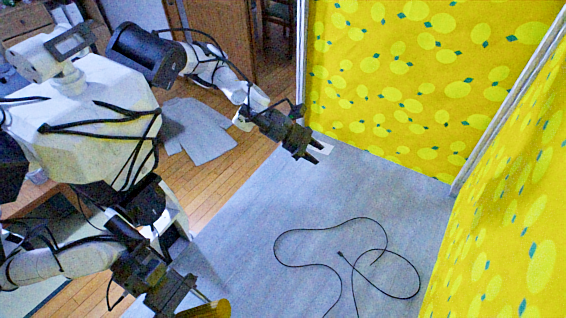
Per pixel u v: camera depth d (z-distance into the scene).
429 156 1.157
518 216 0.487
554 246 0.346
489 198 0.698
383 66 1.030
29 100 0.572
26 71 0.514
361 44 1.025
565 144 0.438
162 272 0.578
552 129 0.512
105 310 1.635
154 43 0.730
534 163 0.523
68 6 2.859
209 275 0.966
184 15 2.543
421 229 1.058
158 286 0.643
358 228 1.067
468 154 1.061
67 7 2.856
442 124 1.044
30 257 0.646
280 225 1.083
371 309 0.885
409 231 1.054
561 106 0.520
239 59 2.460
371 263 0.976
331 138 1.384
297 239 1.044
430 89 0.990
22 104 0.568
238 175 2.262
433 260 0.981
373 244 1.024
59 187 1.778
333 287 0.930
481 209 0.723
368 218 1.090
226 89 0.955
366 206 1.128
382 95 1.103
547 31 0.737
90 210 2.076
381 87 1.085
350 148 1.337
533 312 0.328
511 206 0.537
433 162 1.164
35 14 2.666
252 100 0.875
